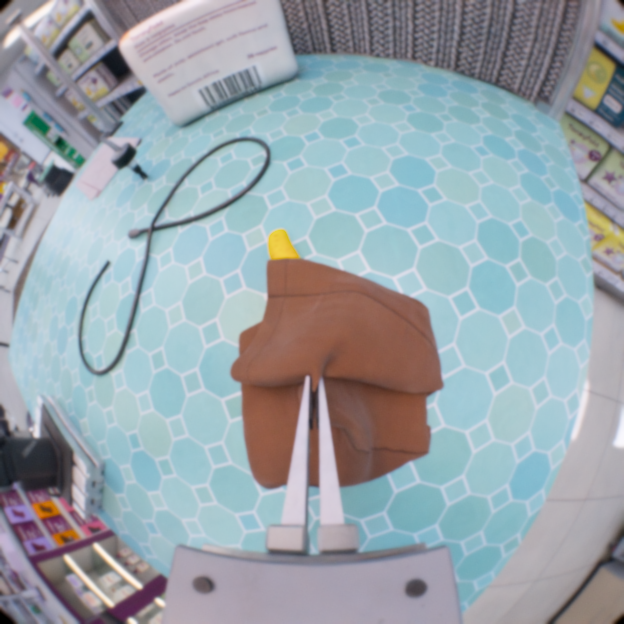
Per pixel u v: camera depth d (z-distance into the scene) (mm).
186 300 282
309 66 383
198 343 266
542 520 664
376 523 190
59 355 314
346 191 281
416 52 327
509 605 473
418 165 275
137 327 288
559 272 213
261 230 287
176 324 277
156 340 277
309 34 348
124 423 259
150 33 174
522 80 255
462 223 248
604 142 345
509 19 143
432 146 280
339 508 81
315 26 325
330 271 218
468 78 316
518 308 216
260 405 221
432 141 282
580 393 176
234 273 279
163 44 205
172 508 222
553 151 249
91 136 1259
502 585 573
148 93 529
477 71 297
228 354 257
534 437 180
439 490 189
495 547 152
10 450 136
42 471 176
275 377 169
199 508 219
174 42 210
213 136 358
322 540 67
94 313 313
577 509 601
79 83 692
